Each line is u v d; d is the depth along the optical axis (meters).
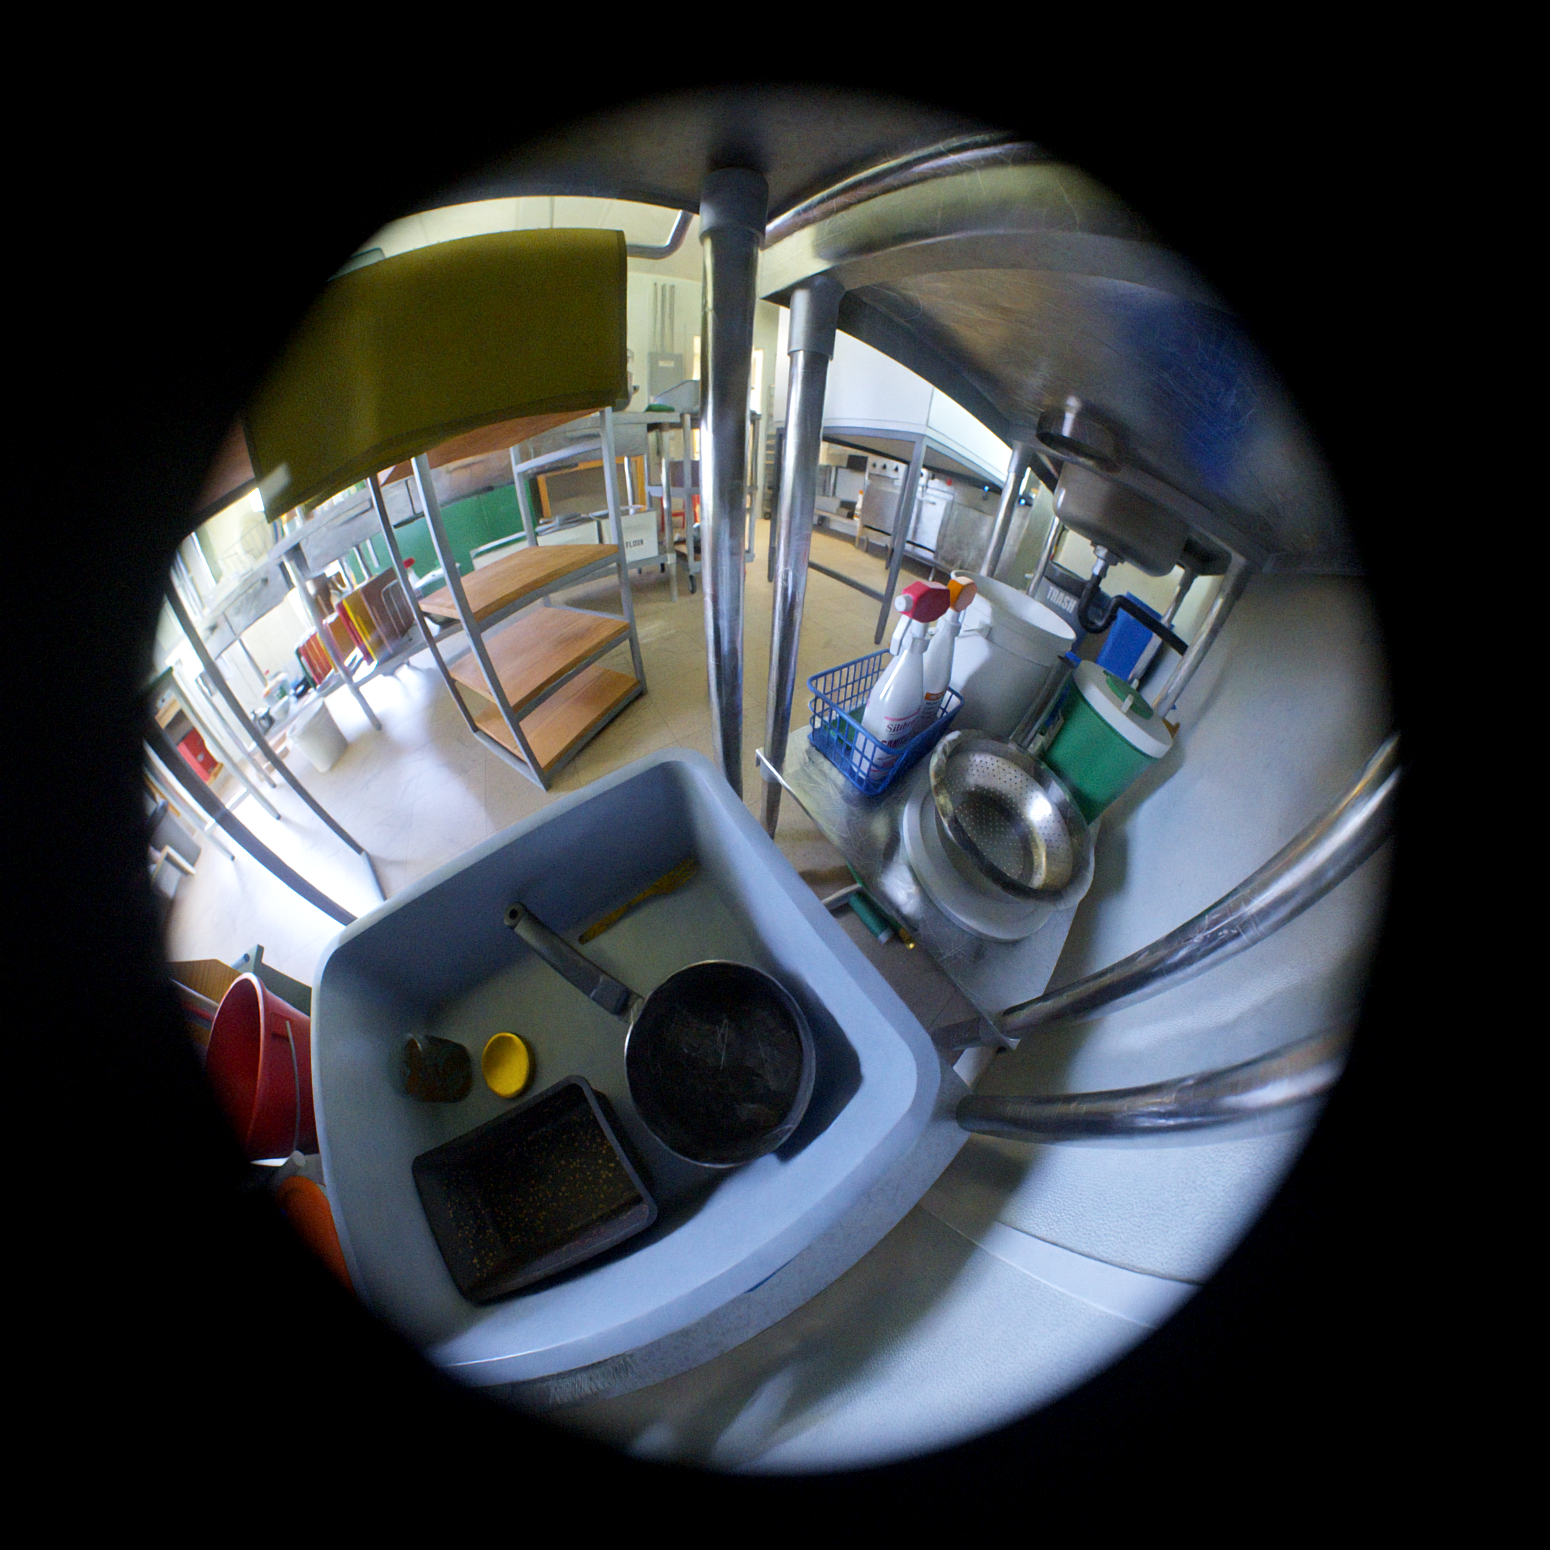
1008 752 0.481
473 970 0.275
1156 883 0.286
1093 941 0.367
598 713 0.901
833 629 1.505
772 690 0.465
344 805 0.631
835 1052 0.273
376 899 0.469
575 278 0.081
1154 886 0.287
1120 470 0.270
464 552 1.680
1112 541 0.470
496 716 0.875
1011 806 0.497
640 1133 0.221
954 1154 0.211
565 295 0.087
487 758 0.841
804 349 0.181
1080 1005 0.198
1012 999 0.319
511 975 0.296
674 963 0.340
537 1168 0.171
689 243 0.903
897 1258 0.155
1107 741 0.389
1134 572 0.858
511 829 0.265
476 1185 0.134
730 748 0.393
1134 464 0.264
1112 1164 0.090
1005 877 0.320
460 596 0.410
